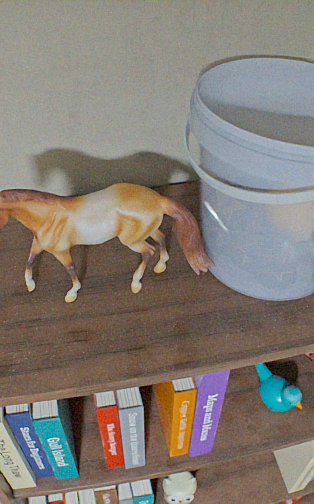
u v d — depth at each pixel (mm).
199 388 598
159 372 465
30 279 530
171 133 652
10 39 520
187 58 583
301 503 1303
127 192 462
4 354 477
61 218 451
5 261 575
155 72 588
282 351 484
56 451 641
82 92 586
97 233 463
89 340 492
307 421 785
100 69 570
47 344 487
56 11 510
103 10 522
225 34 571
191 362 474
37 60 545
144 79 591
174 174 699
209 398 621
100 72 573
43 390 448
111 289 544
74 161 649
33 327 503
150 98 611
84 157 649
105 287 546
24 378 457
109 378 459
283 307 525
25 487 695
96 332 500
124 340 493
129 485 852
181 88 610
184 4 535
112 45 553
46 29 522
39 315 515
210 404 634
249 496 1009
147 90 602
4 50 527
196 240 503
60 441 623
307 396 822
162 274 561
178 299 534
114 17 530
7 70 544
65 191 679
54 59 549
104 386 457
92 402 816
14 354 477
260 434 770
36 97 576
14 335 495
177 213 484
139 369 467
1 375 458
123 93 598
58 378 458
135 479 719
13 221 630
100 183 682
